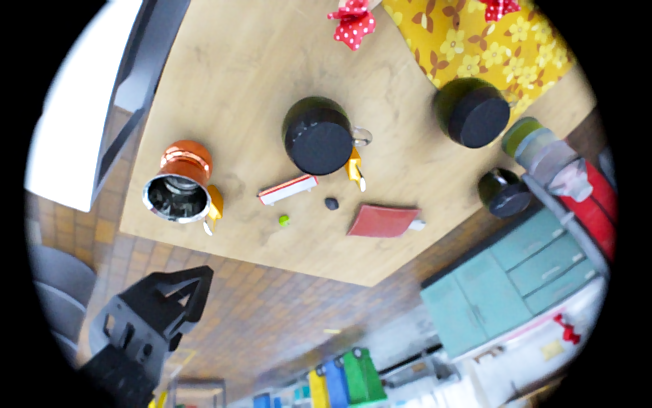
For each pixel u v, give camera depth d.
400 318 3.676
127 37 0.340
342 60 0.326
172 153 0.327
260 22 0.277
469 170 0.521
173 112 0.330
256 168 0.421
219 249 0.551
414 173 0.497
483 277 2.319
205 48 0.284
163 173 0.290
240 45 0.290
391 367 6.760
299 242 0.586
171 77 0.298
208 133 0.362
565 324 1.916
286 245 0.585
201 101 0.328
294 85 0.338
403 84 0.364
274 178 0.442
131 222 0.449
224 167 0.408
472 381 2.561
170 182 0.350
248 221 0.506
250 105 0.346
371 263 0.718
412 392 5.639
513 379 2.253
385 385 6.800
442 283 2.631
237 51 0.294
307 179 0.429
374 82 0.355
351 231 0.562
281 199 0.481
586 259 1.684
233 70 0.309
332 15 0.228
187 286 0.260
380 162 0.462
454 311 2.436
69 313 1.395
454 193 0.565
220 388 4.344
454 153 0.479
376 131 0.413
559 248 1.877
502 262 2.222
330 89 0.351
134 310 0.134
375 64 0.336
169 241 0.504
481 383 2.482
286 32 0.290
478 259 2.409
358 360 4.254
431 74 0.358
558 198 1.691
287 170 0.436
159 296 0.183
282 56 0.309
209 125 0.354
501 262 2.229
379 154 0.448
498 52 0.346
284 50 0.304
